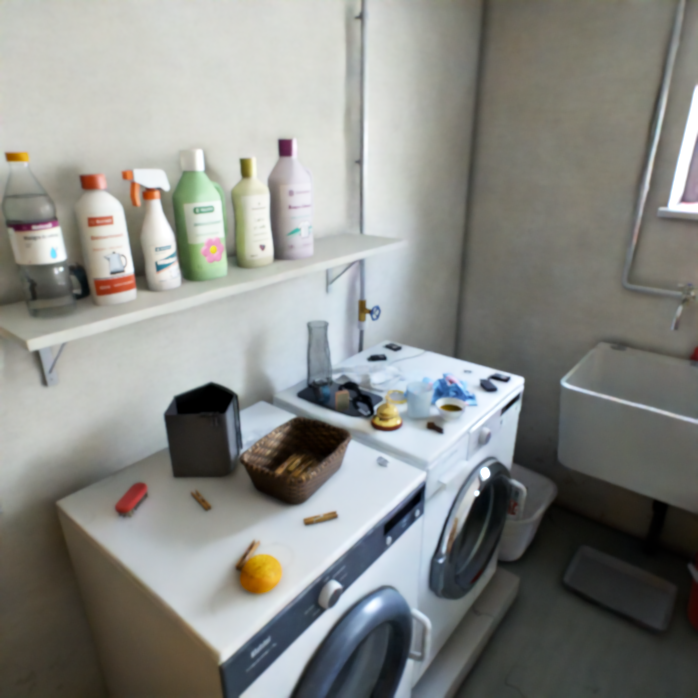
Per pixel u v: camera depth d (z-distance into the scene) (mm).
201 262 1129
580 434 1804
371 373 1639
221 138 1275
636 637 1862
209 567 941
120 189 1112
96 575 1080
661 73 1766
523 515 2390
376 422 1381
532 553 2240
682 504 1670
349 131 1626
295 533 1021
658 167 1853
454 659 1681
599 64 1871
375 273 1923
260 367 1574
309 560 956
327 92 1512
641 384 2019
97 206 916
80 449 1186
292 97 1416
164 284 1073
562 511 2489
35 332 849
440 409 1402
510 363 2461
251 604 866
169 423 1134
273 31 1316
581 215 2064
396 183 1888
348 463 1239
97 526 1042
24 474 1101
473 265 2428
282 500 1105
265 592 889
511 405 1630
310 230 1353
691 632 1880
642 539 2312
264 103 1349
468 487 1469
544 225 2167
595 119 1932
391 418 1375
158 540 1005
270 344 1584
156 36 1093
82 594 1206
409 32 1736
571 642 1845
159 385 1309
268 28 1303
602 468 1802
